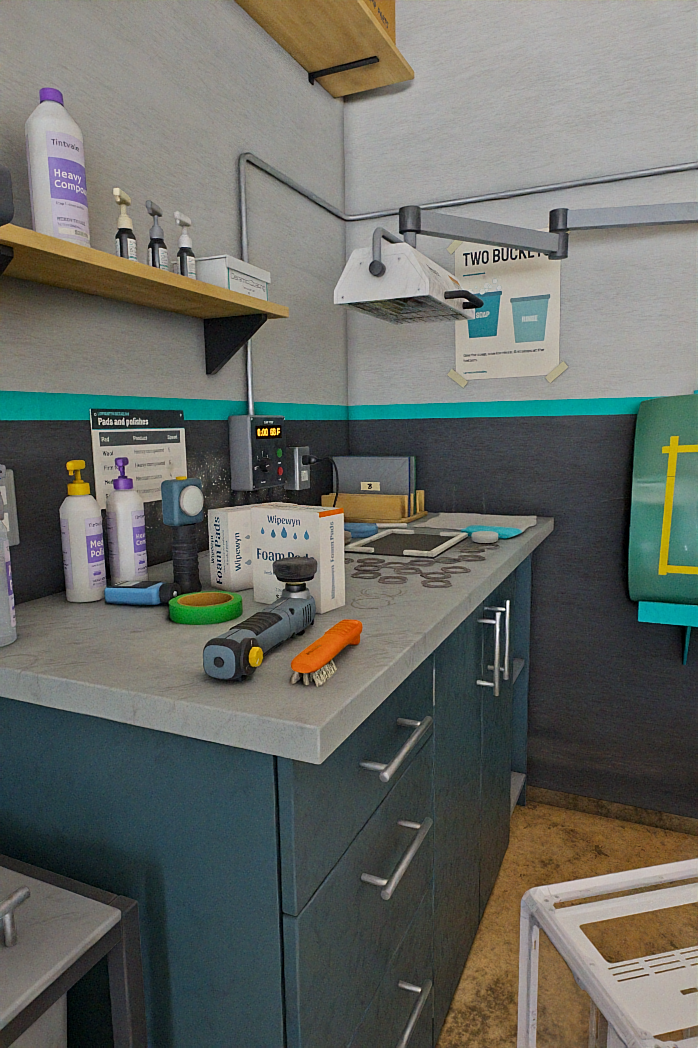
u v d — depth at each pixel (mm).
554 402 1935
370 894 871
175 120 1378
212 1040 758
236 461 1598
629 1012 828
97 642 887
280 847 681
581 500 1943
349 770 789
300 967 698
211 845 716
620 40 1740
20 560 1092
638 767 1985
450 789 1207
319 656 733
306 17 1603
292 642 874
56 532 1155
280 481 1710
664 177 1744
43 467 1124
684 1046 779
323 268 1996
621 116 1764
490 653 1453
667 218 1623
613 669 1974
